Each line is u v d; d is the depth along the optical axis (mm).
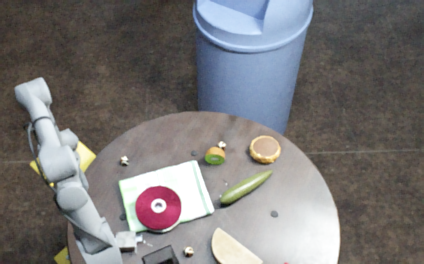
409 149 2369
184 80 2832
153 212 1304
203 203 1312
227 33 1877
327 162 2393
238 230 1281
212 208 1304
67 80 2969
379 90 2592
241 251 1216
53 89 2943
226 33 1880
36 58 3120
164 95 2789
